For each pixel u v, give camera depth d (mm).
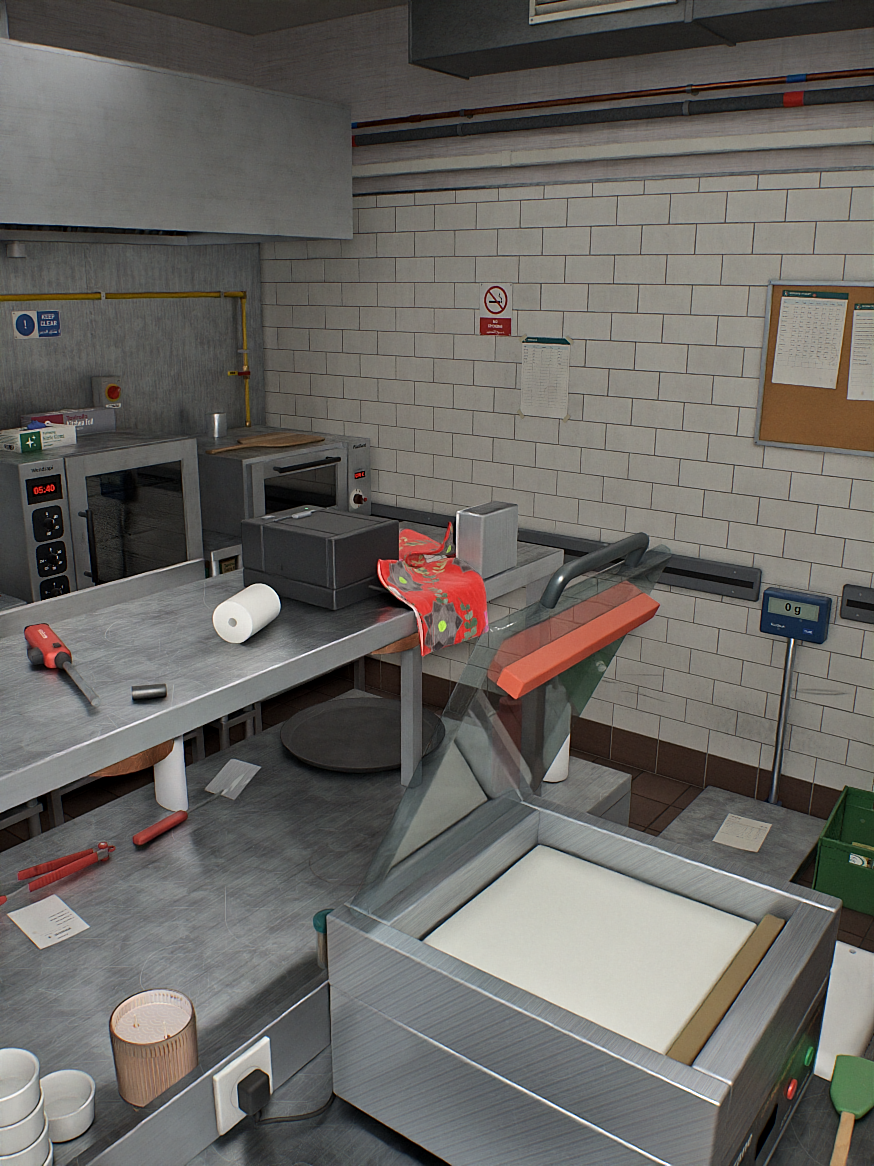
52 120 2594
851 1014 1478
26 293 3676
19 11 3451
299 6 3830
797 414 3270
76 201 2695
